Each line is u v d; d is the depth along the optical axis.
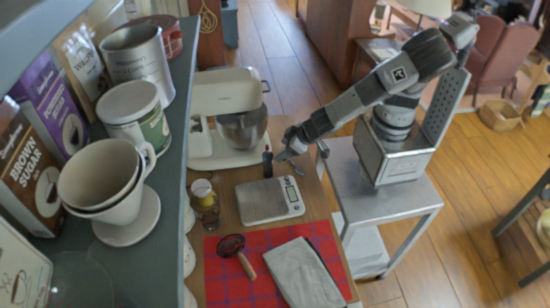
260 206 0.961
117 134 0.399
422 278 1.624
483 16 2.402
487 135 2.589
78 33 0.463
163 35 0.643
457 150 2.438
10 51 0.088
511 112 2.678
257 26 4.458
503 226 1.676
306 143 0.847
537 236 1.490
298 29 4.355
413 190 1.080
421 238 1.831
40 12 0.107
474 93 2.874
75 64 0.452
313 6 3.528
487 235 1.795
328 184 2.195
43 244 0.333
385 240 1.840
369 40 2.584
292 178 1.053
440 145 2.487
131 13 0.768
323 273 0.790
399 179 1.003
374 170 0.988
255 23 4.560
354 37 2.654
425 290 1.564
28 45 0.100
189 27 0.859
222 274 0.813
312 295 0.750
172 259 0.333
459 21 0.619
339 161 1.198
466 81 0.714
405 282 1.617
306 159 1.145
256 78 0.934
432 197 1.052
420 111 2.854
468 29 0.596
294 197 0.992
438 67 0.510
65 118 0.393
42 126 0.336
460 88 0.739
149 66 0.480
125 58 0.446
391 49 2.403
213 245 0.883
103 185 0.354
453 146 2.476
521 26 2.161
